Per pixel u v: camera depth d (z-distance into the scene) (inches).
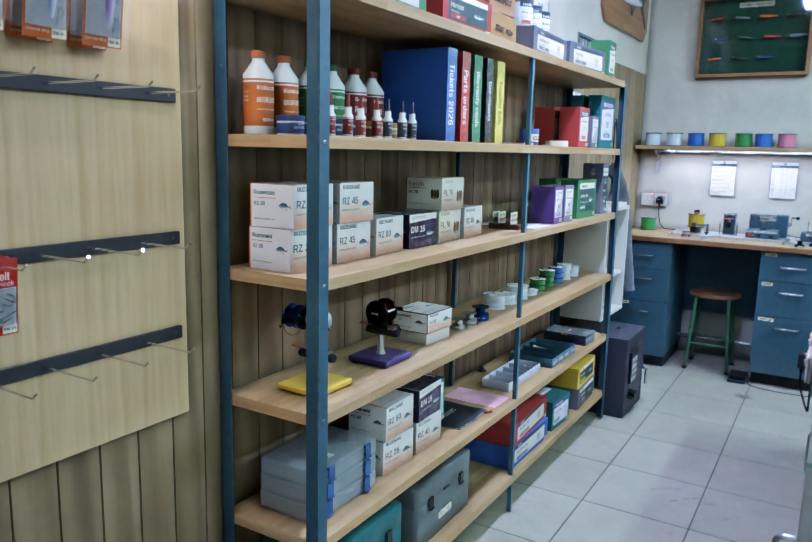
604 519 106.55
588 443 134.33
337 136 61.36
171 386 62.98
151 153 58.52
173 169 60.61
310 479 64.56
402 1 70.48
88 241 54.08
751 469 124.81
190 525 67.91
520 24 100.73
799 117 178.51
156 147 58.88
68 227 52.92
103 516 59.41
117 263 56.87
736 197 188.30
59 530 55.96
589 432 139.64
